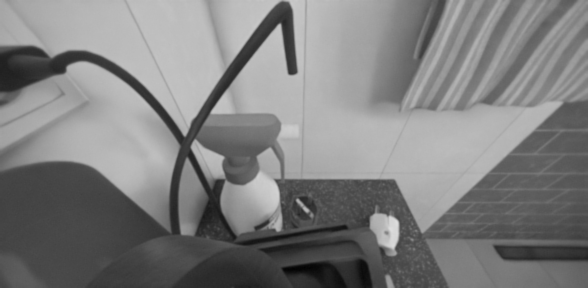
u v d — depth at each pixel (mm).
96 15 155
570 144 570
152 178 215
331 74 442
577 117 505
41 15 122
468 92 365
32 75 85
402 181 713
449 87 359
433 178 697
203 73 334
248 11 362
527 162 627
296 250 116
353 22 371
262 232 147
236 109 512
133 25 191
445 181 707
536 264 955
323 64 427
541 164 632
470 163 638
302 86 463
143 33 203
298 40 394
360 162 646
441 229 977
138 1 197
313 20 370
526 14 280
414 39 389
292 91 473
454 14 284
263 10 361
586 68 338
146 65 207
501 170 656
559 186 711
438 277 248
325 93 475
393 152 610
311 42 397
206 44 346
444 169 662
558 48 324
